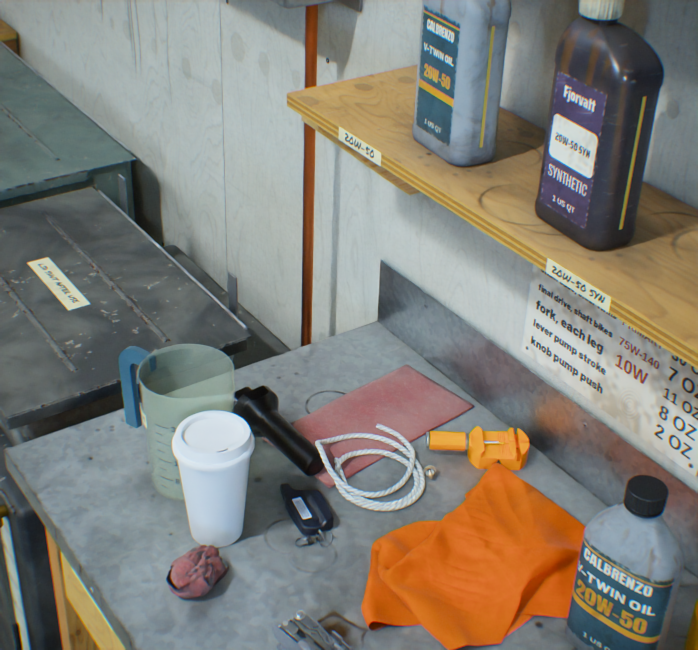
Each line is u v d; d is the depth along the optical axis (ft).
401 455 5.045
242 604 4.287
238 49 6.381
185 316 5.875
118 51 7.781
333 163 5.892
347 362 5.621
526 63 4.488
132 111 7.876
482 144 4.152
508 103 4.643
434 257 5.384
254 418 5.011
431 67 4.125
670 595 3.834
